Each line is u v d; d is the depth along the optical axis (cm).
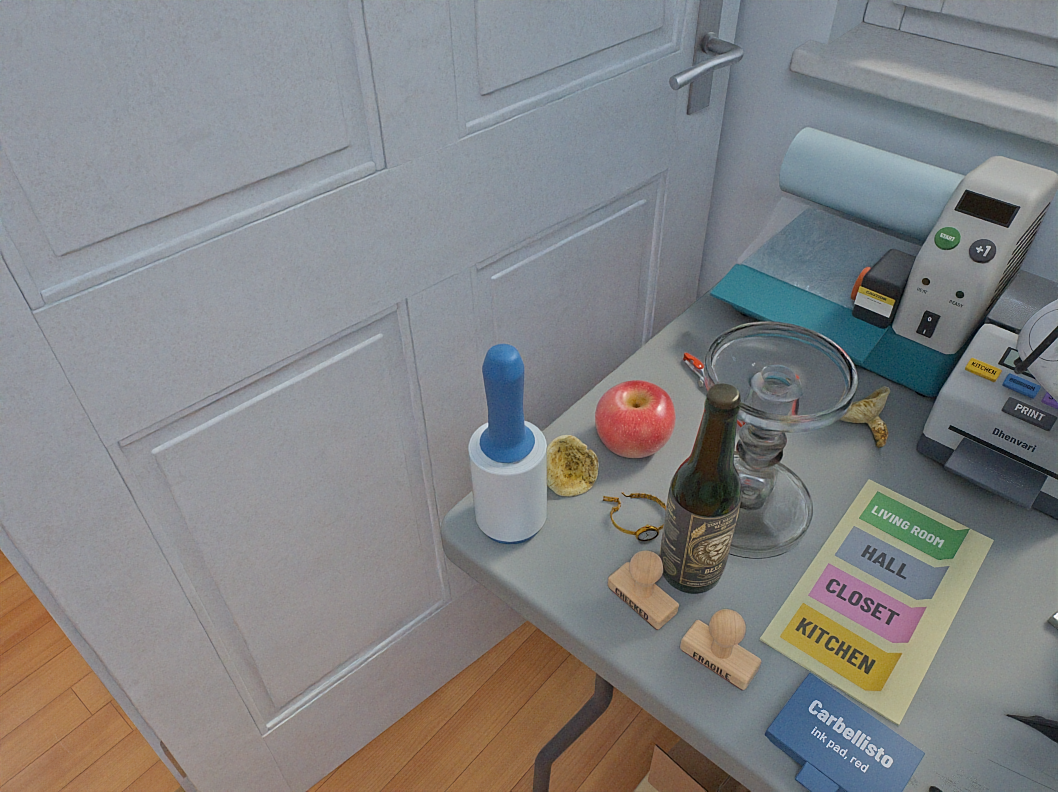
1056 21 95.2
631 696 73.6
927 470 87.6
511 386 69.3
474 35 83.0
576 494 86.0
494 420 72.6
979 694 69.9
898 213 94.1
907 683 70.4
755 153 122.0
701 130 115.1
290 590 108.9
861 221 116.5
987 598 76.4
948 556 78.7
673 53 103.1
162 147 68.1
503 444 74.2
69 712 150.6
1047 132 91.6
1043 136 92.1
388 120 80.7
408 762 142.7
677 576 75.8
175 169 69.7
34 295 67.4
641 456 87.6
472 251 97.8
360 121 79.6
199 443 86.4
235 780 123.1
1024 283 106.1
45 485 76.8
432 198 89.5
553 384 124.4
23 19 57.3
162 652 98.7
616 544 81.8
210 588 99.4
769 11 109.3
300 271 83.2
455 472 119.1
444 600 136.8
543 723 147.1
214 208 74.4
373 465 106.7
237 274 78.6
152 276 73.1
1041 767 65.4
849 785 63.1
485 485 76.0
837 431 92.0
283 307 84.1
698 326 105.7
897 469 87.8
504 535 80.2
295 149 76.1
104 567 86.3
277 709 122.0
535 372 119.7
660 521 83.6
